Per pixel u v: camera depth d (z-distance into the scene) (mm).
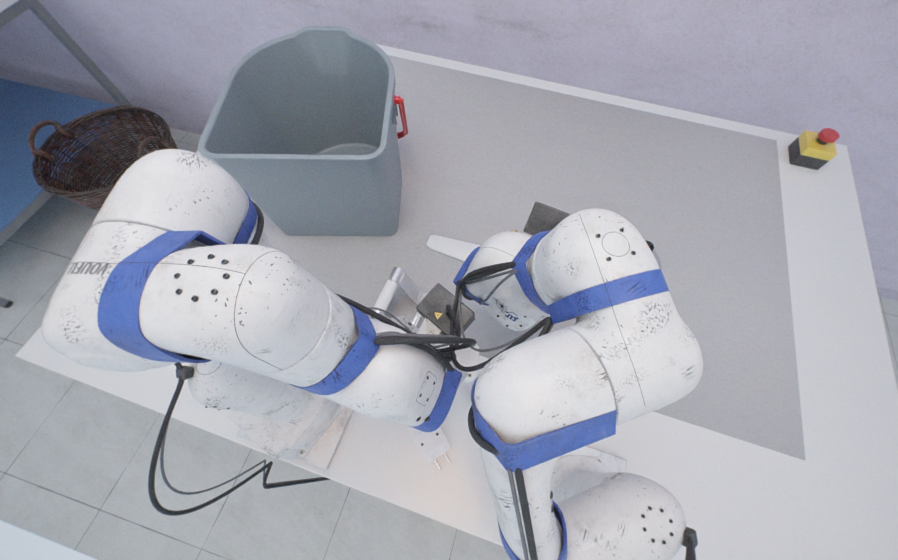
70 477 1273
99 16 1497
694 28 964
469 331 713
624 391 238
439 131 958
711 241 814
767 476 608
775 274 778
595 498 352
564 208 850
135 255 217
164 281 200
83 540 1193
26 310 1547
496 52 1165
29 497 1245
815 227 837
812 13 872
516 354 257
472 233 815
